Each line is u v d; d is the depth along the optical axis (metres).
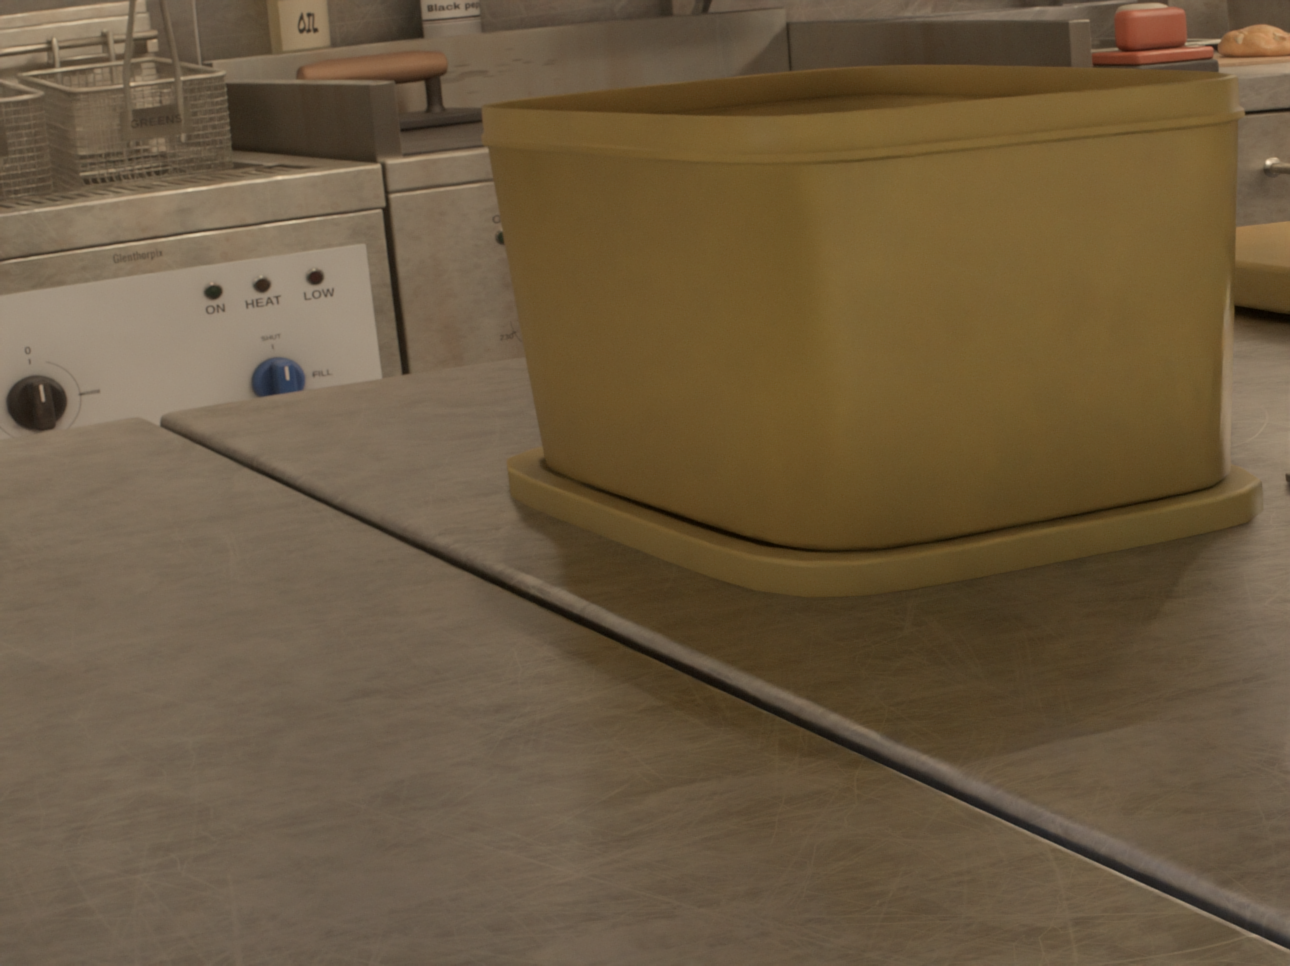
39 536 0.714
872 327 0.583
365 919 0.412
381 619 0.601
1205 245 0.626
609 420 0.668
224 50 2.748
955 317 0.592
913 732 0.497
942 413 0.598
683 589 0.614
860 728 0.503
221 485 0.770
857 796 0.462
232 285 1.994
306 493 0.769
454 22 2.805
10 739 0.519
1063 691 0.518
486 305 2.159
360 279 2.051
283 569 0.656
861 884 0.419
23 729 0.526
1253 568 0.607
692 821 0.453
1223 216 0.628
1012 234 0.593
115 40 2.328
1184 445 0.640
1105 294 0.612
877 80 0.761
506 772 0.484
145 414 1.982
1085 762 0.475
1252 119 2.527
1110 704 0.509
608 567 0.639
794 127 0.564
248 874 0.435
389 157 2.100
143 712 0.534
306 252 2.021
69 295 1.925
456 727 0.514
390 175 2.084
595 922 0.408
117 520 0.729
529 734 0.507
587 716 0.517
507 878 0.429
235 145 2.428
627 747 0.496
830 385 0.588
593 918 0.409
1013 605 0.585
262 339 2.019
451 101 2.673
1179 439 0.638
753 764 0.482
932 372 0.593
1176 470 0.641
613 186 0.626
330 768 0.491
